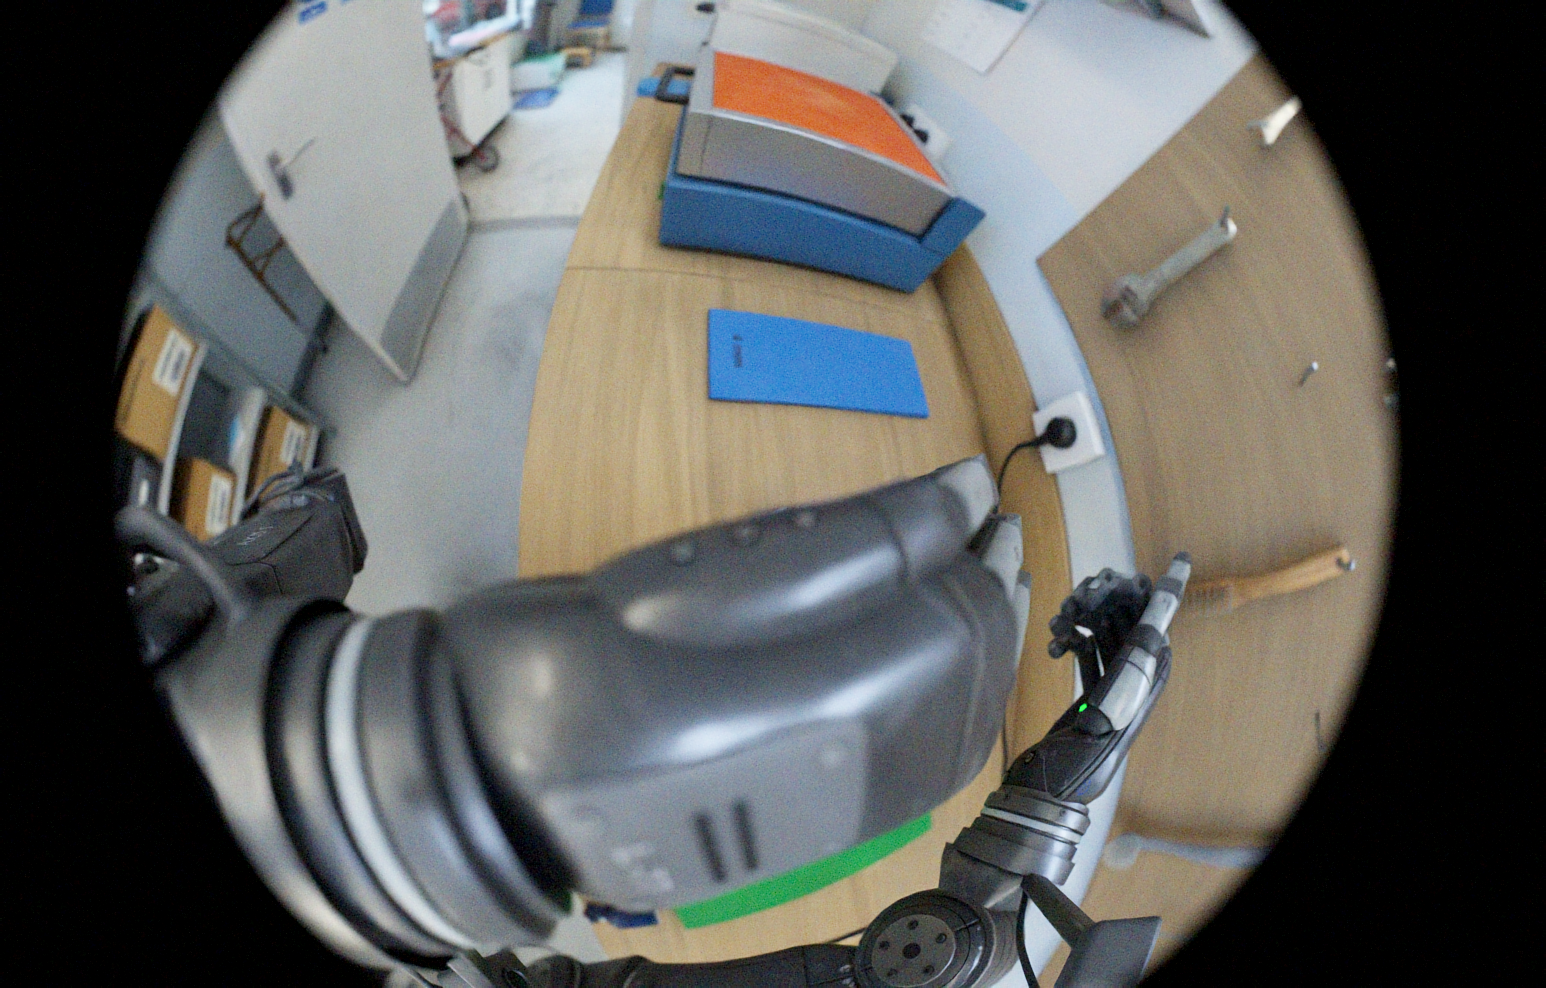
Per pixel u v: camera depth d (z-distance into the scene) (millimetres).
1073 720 117
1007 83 317
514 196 1435
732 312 420
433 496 966
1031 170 351
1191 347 184
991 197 444
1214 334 152
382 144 463
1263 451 105
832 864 245
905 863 260
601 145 1741
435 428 1030
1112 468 308
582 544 305
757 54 450
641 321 391
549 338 353
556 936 439
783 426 401
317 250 385
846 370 442
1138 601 117
